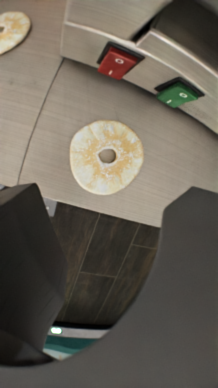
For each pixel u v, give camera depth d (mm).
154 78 143
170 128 212
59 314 1395
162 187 228
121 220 1302
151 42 89
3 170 177
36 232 81
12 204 64
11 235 64
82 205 209
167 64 113
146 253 1433
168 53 95
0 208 59
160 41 85
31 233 76
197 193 57
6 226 62
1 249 60
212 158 238
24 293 70
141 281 1504
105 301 1469
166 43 85
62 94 173
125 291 1491
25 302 70
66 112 179
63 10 139
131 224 1330
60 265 103
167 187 230
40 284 80
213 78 100
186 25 98
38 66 157
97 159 191
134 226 1340
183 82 126
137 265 1443
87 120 187
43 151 184
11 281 64
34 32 142
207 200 52
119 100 189
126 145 195
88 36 103
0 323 52
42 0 123
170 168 225
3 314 56
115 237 1324
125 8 63
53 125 179
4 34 125
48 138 182
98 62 141
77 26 91
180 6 90
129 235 1349
